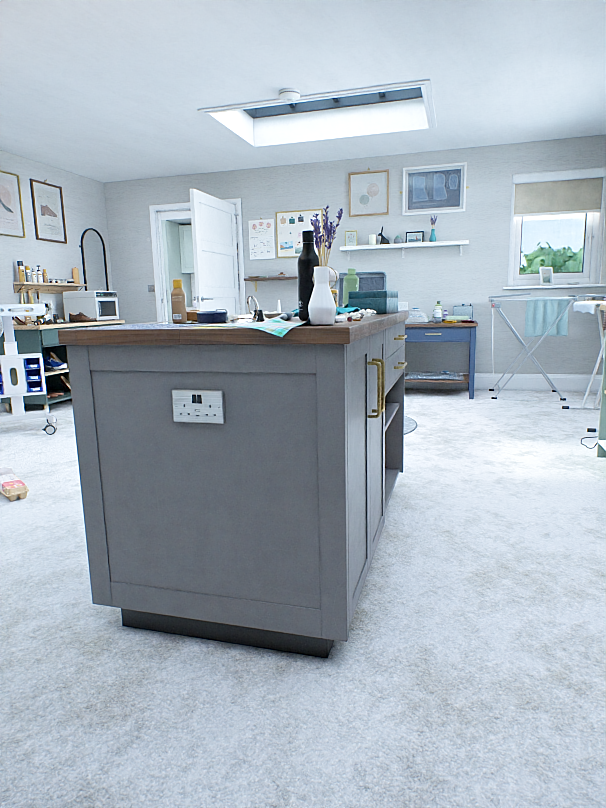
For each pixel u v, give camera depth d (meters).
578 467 3.101
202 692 1.382
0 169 5.084
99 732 1.261
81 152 5.237
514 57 3.382
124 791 1.106
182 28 2.925
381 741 1.216
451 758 1.166
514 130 4.878
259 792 1.097
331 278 1.568
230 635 1.573
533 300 5.035
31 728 1.278
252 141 5.087
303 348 1.313
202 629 1.597
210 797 1.088
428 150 5.470
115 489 1.542
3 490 2.797
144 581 1.573
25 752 1.210
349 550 1.420
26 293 5.429
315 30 2.982
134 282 6.666
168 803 1.077
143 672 1.463
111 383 1.483
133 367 1.451
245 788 1.107
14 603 1.820
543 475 2.978
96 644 1.589
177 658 1.517
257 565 1.461
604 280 5.284
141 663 1.500
